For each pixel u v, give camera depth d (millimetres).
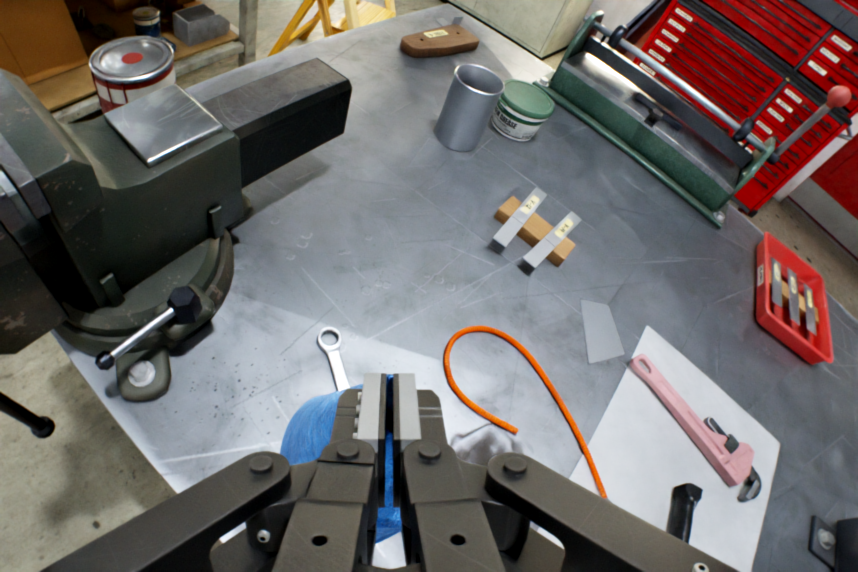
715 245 866
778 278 833
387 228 638
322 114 539
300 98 499
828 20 1654
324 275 568
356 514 75
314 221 609
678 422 597
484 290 628
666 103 926
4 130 261
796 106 1927
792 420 669
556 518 82
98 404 1110
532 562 93
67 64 1435
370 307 563
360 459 97
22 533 890
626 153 941
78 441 1042
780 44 1840
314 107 517
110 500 996
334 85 530
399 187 689
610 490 515
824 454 650
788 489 589
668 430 585
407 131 768
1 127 261
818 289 867
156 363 432
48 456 996
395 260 612
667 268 774
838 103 681
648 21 2343
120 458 1058
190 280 453
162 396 431
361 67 840
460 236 669
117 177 344
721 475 564
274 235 579
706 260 827
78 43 1435
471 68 721
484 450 502
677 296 742
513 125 811
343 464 95
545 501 86
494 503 93
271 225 586
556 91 976
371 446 102
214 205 458
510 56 1041
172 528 71
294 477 96
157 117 389
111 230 356
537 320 626
